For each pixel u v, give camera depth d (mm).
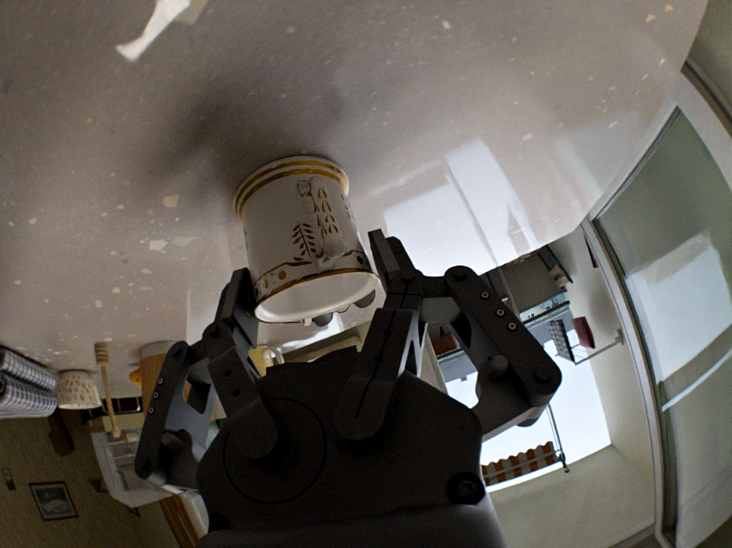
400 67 101
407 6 74
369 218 217
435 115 135
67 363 241
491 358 86
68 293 133
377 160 156
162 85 68
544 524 1419
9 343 123
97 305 167
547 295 2387
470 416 68
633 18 72
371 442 61
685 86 212
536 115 152
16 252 73
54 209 77
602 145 209
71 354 223
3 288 78
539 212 335
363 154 148
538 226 394
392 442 65
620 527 917
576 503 1454
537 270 2454
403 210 222
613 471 1542
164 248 151
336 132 126
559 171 239
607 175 285
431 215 247
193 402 100
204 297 238
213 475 60
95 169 78
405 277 108
